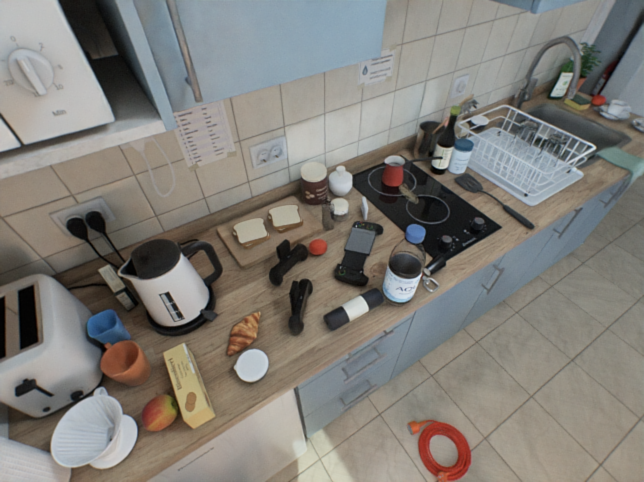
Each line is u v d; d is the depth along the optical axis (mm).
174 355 781
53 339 680
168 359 775
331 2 585
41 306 730
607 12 1643
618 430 1532
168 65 512
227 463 964
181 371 756
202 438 728
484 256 1054
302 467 1452
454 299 1288
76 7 642
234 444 894
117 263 1038
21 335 691
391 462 1460
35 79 373
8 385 646
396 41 1097
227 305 947
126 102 540
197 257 1064
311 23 589
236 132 994
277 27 563
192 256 1067
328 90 1074
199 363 838
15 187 780
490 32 1310
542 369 1720
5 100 395
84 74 419
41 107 417
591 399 1622
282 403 895
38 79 374
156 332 895
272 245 1070
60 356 685
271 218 1114
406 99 1290
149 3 455
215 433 745
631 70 2354
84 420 692
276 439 1080
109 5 466
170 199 1016
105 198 908
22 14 359
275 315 924
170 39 493
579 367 1725
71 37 392
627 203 2541
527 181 1294
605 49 2673
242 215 1190
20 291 763
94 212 889
